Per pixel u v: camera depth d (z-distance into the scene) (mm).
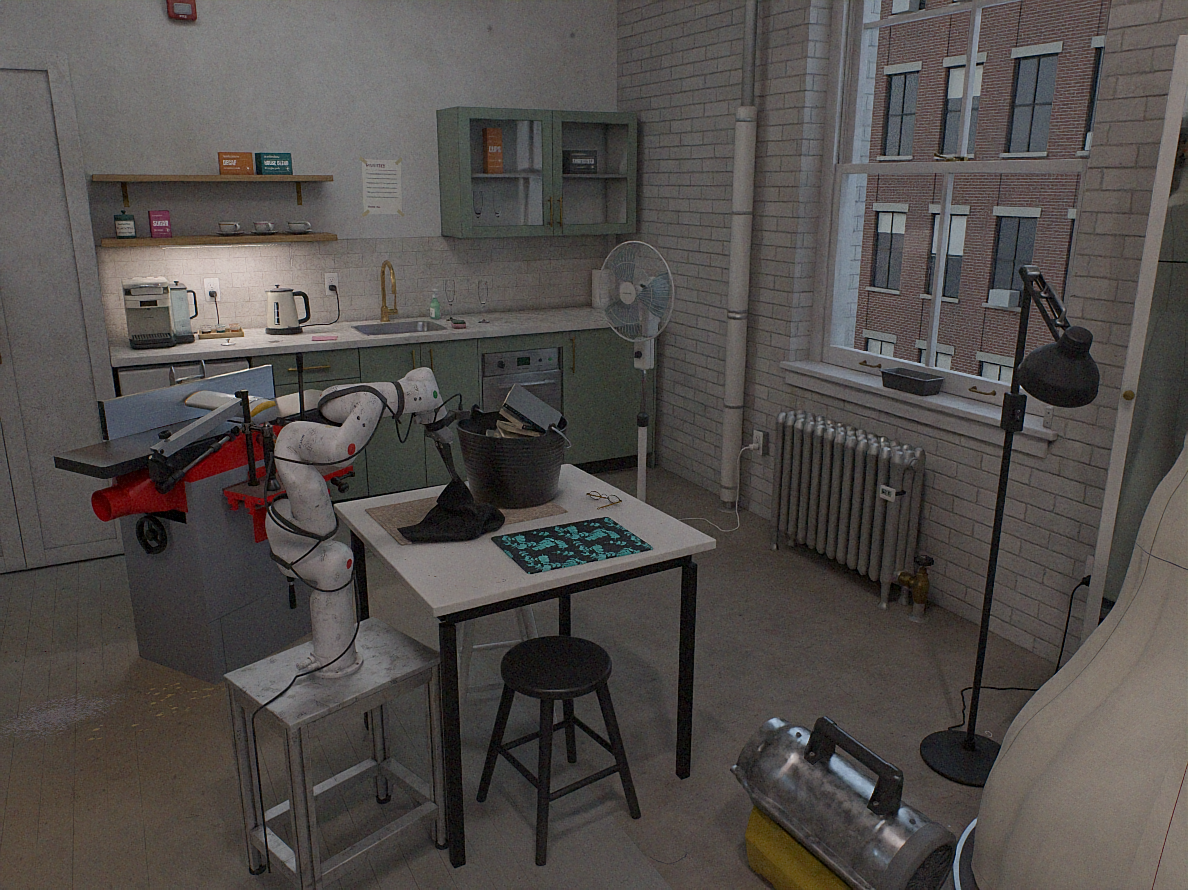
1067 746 1816
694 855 2366
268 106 4629
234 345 4339
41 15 4114
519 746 2819
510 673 2361
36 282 3828
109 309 4508
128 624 3587
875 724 2936
